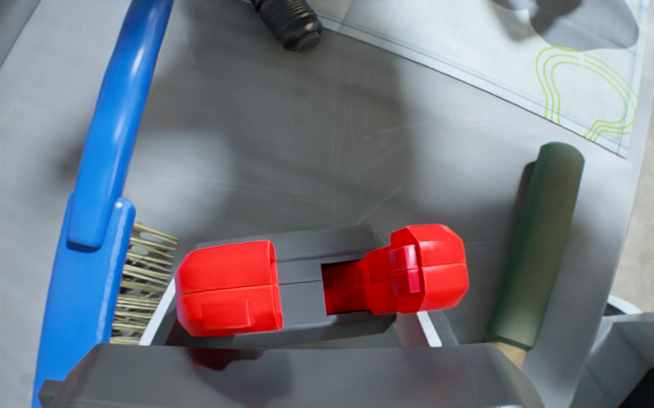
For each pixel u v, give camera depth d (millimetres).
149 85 246
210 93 308
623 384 354
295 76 309
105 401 94
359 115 304
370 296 150
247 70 311
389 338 281
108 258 231
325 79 308
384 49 311
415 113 304
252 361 109
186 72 311
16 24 312
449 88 306
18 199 300
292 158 300
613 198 292
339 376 106
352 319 152
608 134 298
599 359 361
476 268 287
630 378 355
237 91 308
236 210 295
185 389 100
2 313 286
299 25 286
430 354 112
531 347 253
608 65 307
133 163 302
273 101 307
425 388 102
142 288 288
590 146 298
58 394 107
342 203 295
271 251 106
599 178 294
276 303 109
